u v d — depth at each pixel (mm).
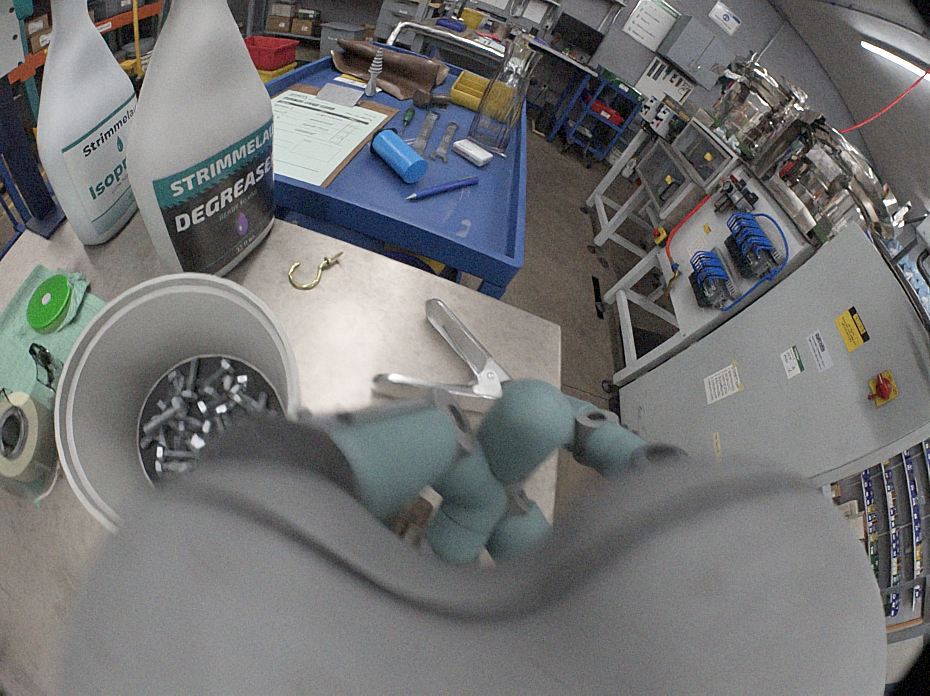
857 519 1379
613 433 116
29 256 140
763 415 672
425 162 411
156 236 147
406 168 401
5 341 106
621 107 2929
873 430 318
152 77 86
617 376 1441
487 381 206
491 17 2069
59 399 79
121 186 172
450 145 531
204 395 165
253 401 171
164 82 89
